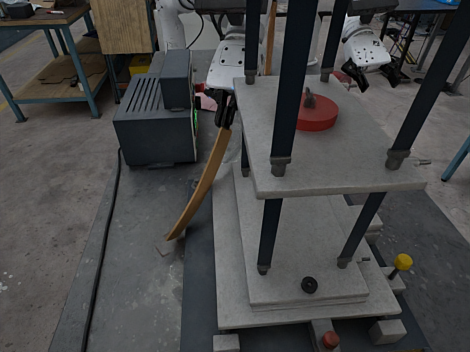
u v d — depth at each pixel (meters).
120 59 3.165
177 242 0.579
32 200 1.683
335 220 0.481
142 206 0.654
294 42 0.196
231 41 0.531
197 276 0.502
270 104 0.386
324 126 0.332
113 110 2.500
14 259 1.383
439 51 0.208
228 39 0.535
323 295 0.383
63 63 2.793
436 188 1.737
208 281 0.495
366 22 0.734
